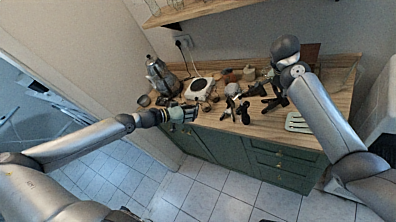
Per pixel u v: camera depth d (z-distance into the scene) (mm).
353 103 911
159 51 1271
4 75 2746
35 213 240
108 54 1023
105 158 2494
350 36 667
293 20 708
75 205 245
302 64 394
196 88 993
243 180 1528
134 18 1101
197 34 985
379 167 318
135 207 1815
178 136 1399
